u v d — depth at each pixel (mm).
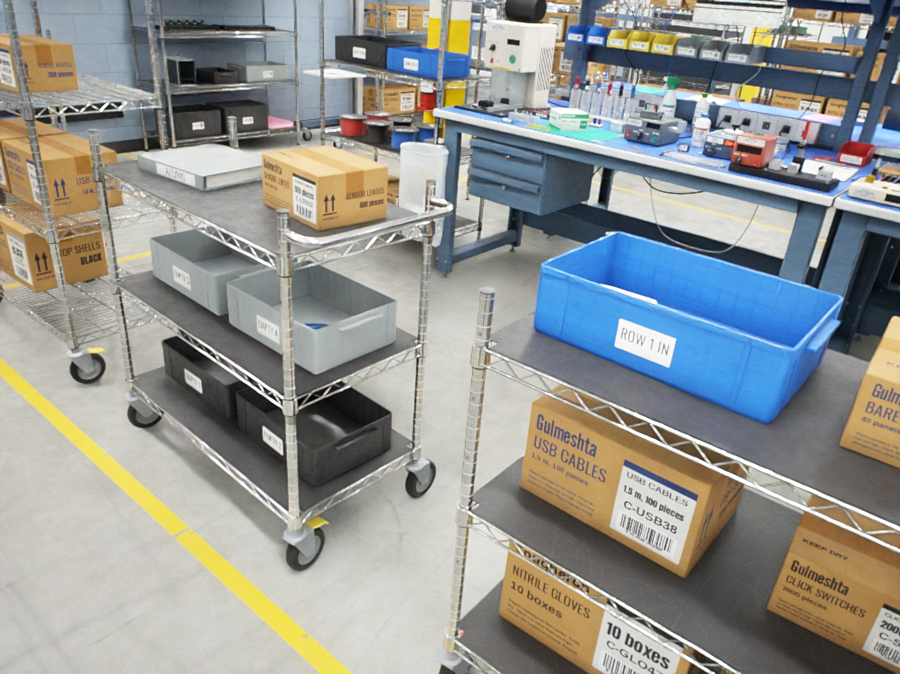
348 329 1739
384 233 1666
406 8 6869
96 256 2968
